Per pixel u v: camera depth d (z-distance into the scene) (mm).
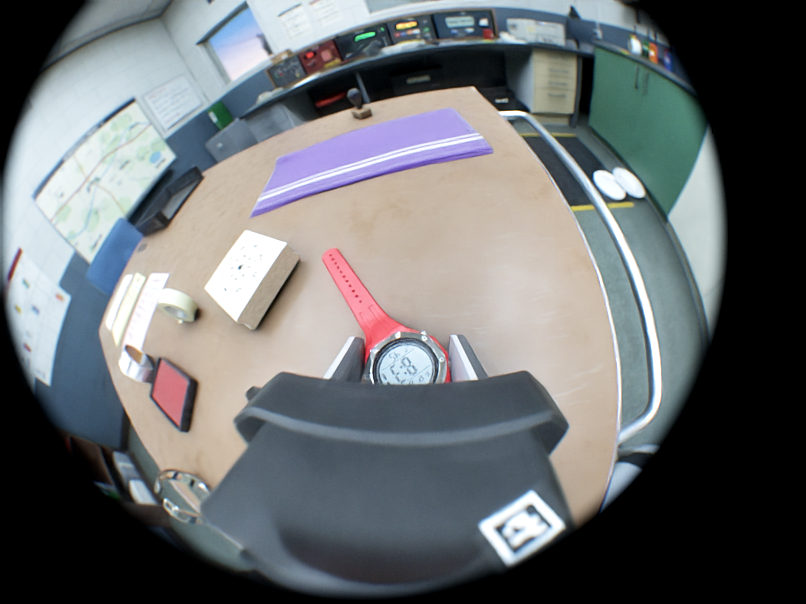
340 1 1236
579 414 58
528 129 1385
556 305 111
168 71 1436
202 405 141
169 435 115
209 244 324
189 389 145
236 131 2039
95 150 848
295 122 1869
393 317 155
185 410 129
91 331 743
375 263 191
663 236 416
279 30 1485
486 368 109
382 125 367
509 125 261
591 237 710
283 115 1740
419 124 328
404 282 171
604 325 82
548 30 703
